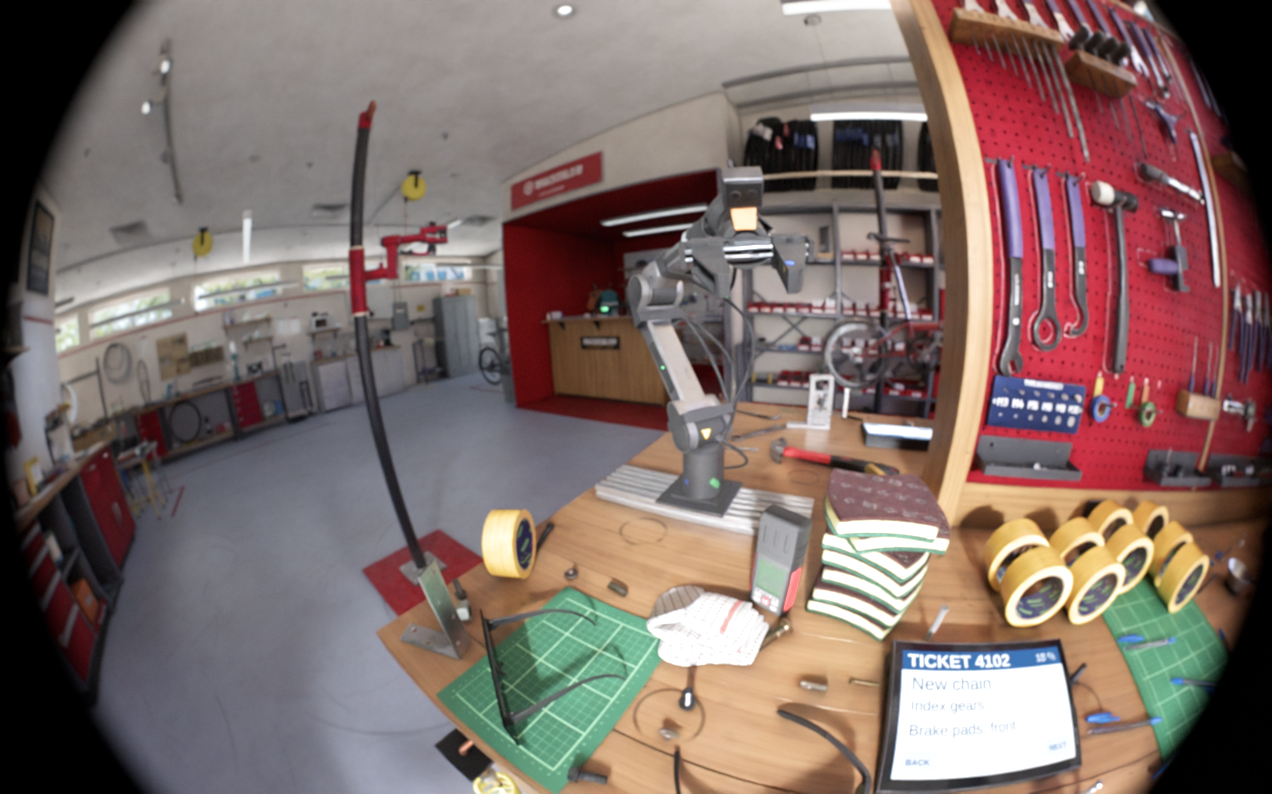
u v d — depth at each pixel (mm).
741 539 555
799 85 2393
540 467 2860
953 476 450
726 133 2716
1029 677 147
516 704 268
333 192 2803
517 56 1809
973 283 380
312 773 355
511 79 2078
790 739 217
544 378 5092
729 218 387
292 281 3765
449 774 573
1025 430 383
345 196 3023
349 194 3022
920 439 789
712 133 2763
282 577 1207
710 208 465
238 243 2598
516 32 1543
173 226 1315
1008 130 277
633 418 4055
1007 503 411
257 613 896
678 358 662
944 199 437
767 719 245
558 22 1532
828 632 341
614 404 4661
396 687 847
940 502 468
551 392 5244
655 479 729
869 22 1340
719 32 1752
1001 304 375
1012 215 308
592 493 734
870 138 1992
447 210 4611
